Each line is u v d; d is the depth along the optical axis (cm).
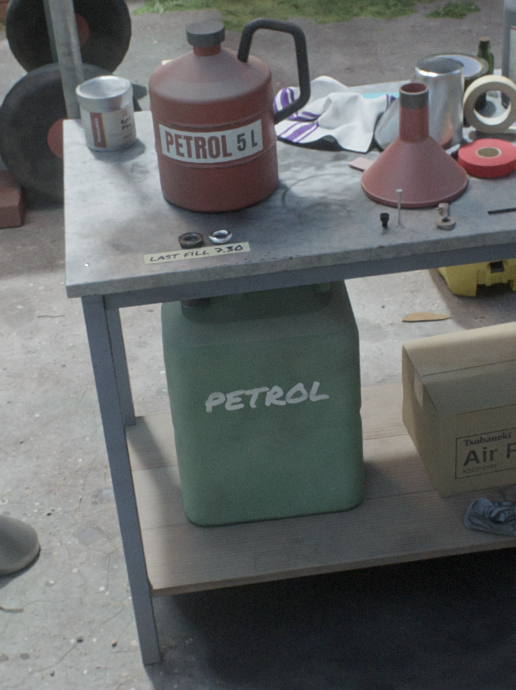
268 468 212.5
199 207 185.1
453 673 210.9
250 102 178.1
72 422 272.4
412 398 228.3
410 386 228.3
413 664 212.9
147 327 300.1
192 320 202.0
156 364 287.7
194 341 199.7
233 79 177.9
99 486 254.9
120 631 223.2
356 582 229.0
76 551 240.2
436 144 185.3
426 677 210.6
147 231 183.0
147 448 237.3
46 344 297.1
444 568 230.3
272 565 210.4
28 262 328.1
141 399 277.4
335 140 201.5
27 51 404.8
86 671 216.4
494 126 200.0
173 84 178.6
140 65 428.2
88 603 229.2
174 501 224.8
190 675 214.2
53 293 315.1
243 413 206.0
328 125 204.3
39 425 272.4
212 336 199.9
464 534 213.3
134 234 182.6
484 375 219.7
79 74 213.7
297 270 180.5
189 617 224.8
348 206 185.0
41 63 407.6
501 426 215.3
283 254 175.3
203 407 204.7
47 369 288.9
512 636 216.4
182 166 182.2
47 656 219.7
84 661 218.2
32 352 294.9
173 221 184.9
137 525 200.1
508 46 201.7
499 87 196.5
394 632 218.9
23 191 351.0
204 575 209.6
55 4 206.8
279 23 177.7
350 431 210.8
